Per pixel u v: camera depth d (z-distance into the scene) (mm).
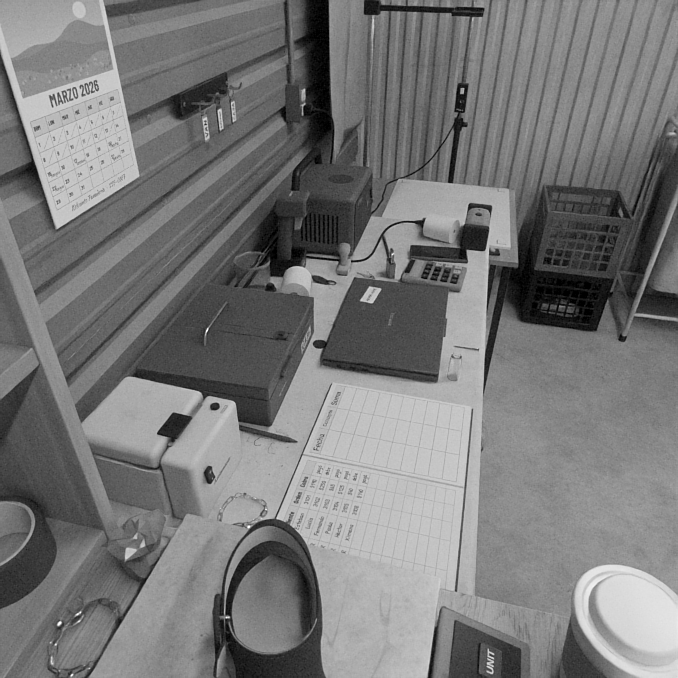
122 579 562
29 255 718
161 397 824
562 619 533
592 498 1758
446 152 2618
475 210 1577
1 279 413
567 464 1873
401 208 2104
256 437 944
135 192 934
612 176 2506
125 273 939
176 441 760
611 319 2603
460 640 467
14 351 442
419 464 884
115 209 887
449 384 1063
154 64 934
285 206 1287
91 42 764
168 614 472
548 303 2486
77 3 728
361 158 2731
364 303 1250
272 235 1585
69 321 816
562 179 2560
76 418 511
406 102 2531
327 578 500
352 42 2017
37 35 671
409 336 1147
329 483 851
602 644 403
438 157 2644
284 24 1490
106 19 787
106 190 841
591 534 1651
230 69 1221
